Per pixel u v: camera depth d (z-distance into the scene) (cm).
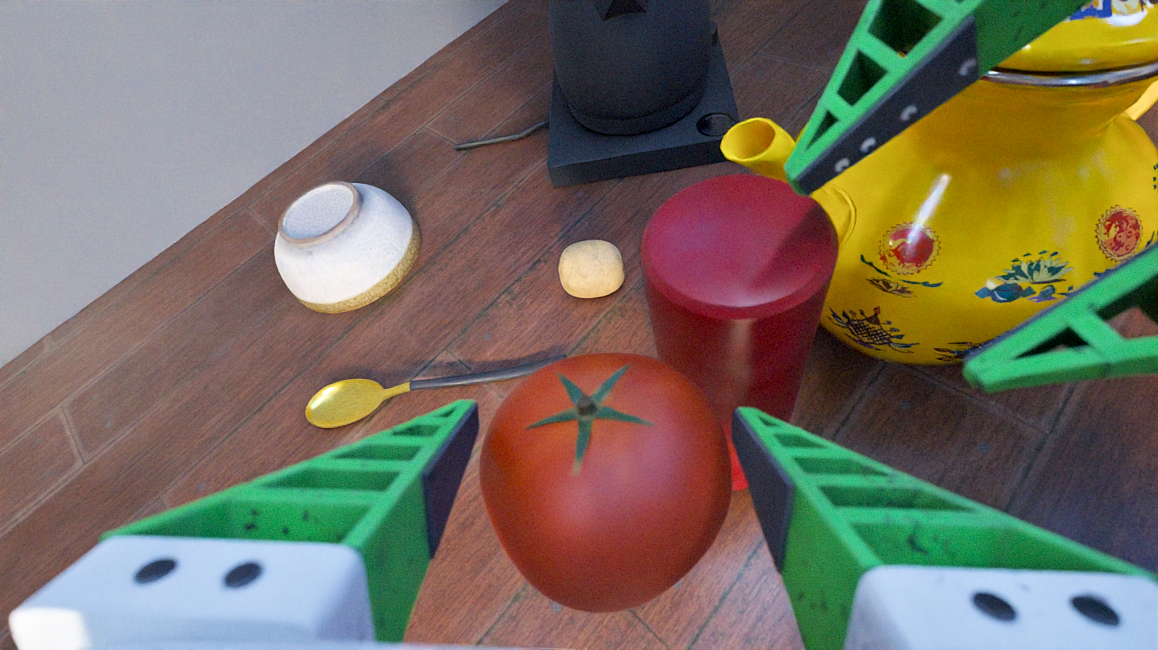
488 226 48.7
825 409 32.9
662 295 14.8
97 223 52.4
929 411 31.5
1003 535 7.9
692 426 12.0
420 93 64.4
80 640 6.2
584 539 10.7
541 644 29.1
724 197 15.9
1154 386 29.7
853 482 9.1
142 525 7.5
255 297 50.2
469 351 41.3
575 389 12.9
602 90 43.4
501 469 12.2
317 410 40.7
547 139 54.0
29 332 52.7
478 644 29.8
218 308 50.5
